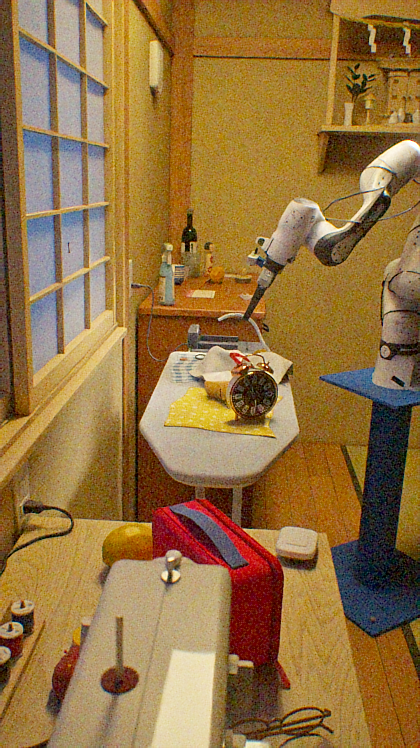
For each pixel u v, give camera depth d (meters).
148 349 2.286
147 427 1.488
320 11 3.030
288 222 1.864
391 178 1.865
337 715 0.808
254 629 0.847
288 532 1.173
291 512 2.832
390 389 2.093
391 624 2.113
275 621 0.865
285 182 3.240
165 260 2.406
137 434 2.603
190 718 0.420
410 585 2.322
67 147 1.574
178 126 3.189
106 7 1.858
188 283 2.952
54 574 1.073
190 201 3.291
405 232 3.270
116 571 0.574
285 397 1.724
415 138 3.151
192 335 2.204
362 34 3.045
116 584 0.555
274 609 0.854
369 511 2.244
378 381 2.129
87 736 0.404
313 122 3.159
